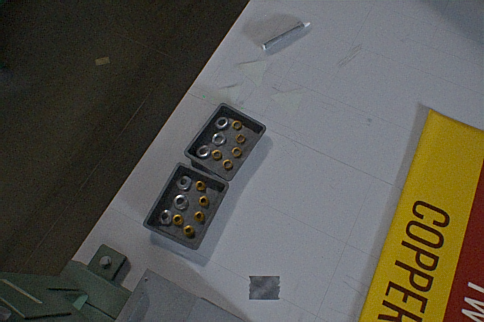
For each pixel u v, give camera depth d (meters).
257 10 0.749
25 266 1.378
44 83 1.701
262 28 0.731
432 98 0.667
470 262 0.552
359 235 0.569
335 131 0.640
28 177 1.518
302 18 0.741
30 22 1.845
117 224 0.575
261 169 0.612
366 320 0.518
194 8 1.882
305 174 0.608
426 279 0.542
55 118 1.628
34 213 1.458
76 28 1.830
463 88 0.675
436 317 0.522
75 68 1.734
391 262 0.550
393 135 0.637
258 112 0.655
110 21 1.847
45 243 1.412
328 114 0.653
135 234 0.569
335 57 0.703
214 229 0.572
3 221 1.445
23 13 1.868
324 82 0.680
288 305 0.529
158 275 0.509
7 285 0.353
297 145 0.629
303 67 0.693
